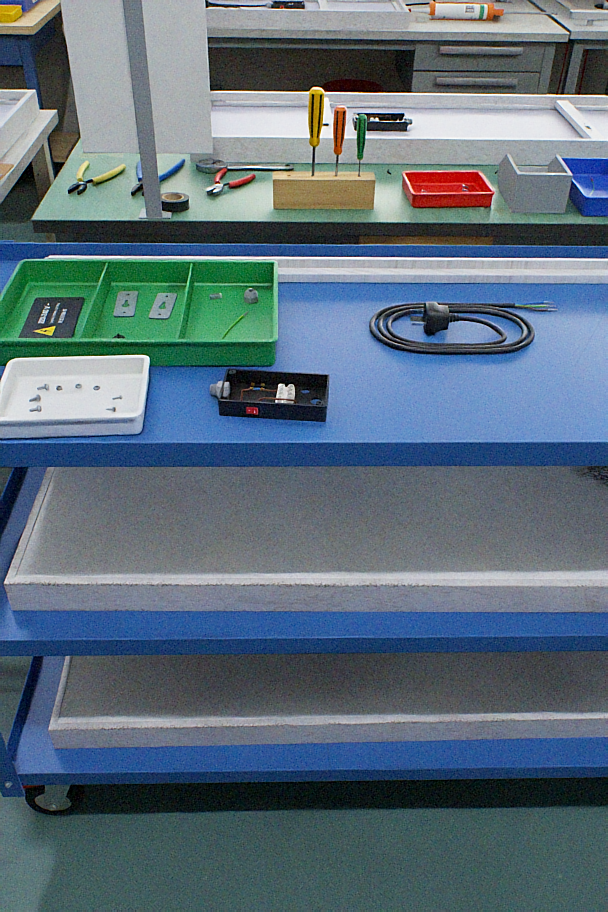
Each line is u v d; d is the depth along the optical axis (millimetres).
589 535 1164
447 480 1255
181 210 1533
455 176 1660
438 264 1196
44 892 1311
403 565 1111
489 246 1229
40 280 1159
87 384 962
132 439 886
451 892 1322
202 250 1222
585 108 2027
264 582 1079
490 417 930
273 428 906
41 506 1192
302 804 1435
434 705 1308
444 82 2966
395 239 1560
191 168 1728
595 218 1551
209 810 1424
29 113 1940
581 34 2921
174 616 1101
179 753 1290
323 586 1079
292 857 1362
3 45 2876
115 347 982
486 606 1108
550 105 2025
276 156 1755
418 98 2016
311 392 959
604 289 1187
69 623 1088
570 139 1752
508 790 1463
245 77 3727
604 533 1168
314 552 1128
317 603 1101
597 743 1317
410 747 1306
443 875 1343
